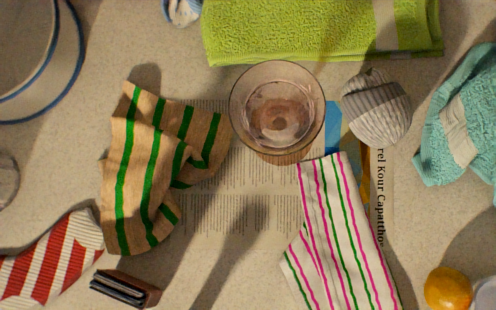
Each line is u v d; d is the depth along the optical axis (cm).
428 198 99.4
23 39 101.0
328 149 99.9
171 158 96.8
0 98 89.5
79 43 99.9
